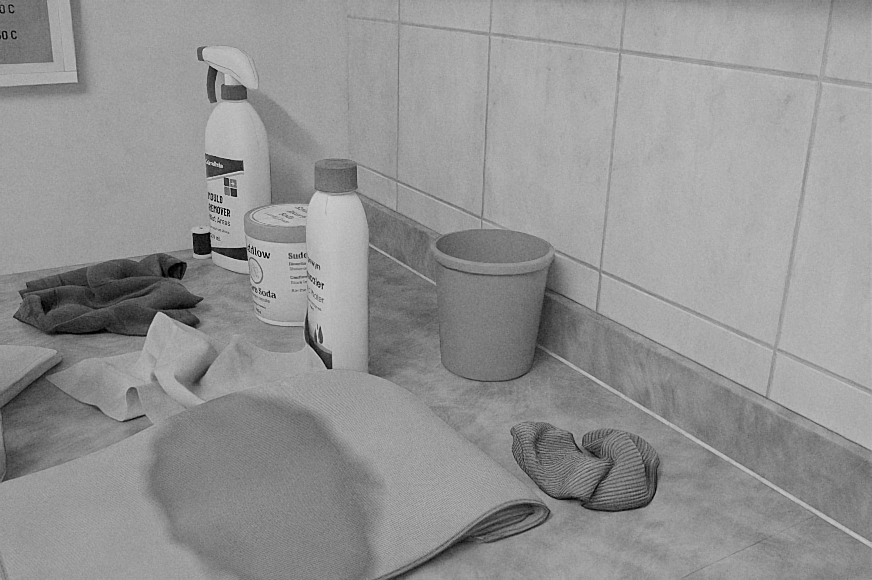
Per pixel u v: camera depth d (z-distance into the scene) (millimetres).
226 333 897
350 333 748
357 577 522
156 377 737
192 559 520
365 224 729
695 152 680
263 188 1047
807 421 621
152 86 1073
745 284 657
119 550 533
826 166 580
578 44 779
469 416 742
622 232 768
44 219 1056
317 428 638
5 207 1028
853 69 551
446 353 817
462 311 781
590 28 761
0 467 620
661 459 682
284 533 546
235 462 603
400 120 1091
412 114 1062
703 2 648
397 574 531
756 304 651
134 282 942
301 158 1207
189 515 562
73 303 921
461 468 595
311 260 746
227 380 777
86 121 1046
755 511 616
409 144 1080
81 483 573
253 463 606
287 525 553
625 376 775
